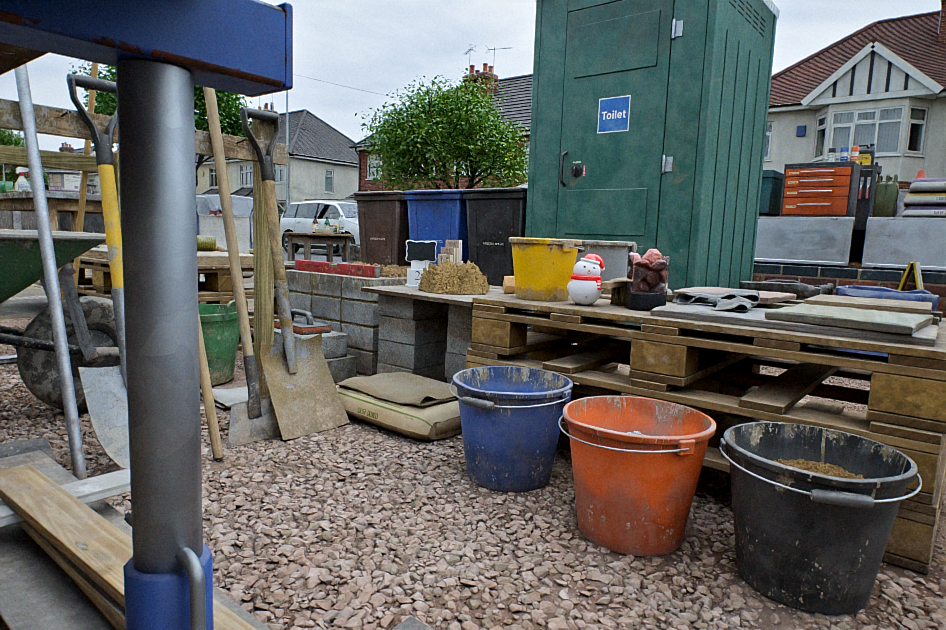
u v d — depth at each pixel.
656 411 1.465
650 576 1.193
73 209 3.824
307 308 3.015
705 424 1.339
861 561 1.059
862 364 1.283
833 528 1.042
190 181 0.296
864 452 1.222
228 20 0.295
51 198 3.717
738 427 1.278
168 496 0.303
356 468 1.701
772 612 1.092
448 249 2.730
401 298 2.485
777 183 6.041
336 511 1.422
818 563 1.065
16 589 0.862
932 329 1.388
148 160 0.281
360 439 1.920
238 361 3.008
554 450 1.607
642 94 3.504
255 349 2.177
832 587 1.070
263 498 1.473
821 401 2.023
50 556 0.913
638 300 1.712
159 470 0.299
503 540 1.319
